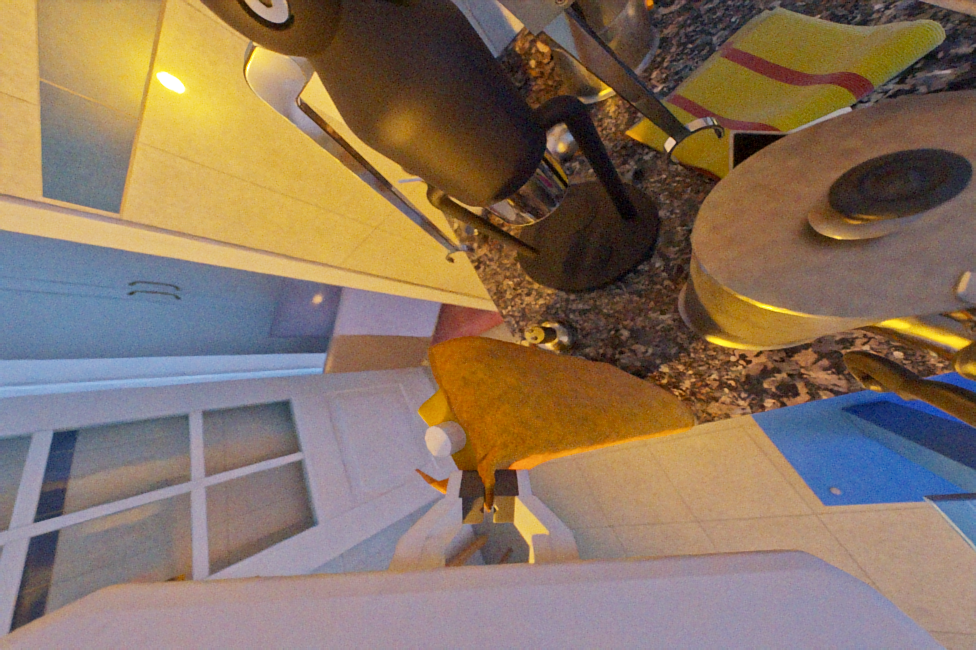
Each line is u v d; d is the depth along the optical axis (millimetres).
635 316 286
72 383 830
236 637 57
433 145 131
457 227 447
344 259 645
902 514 723
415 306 1229
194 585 67
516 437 126
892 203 63
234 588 67
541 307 348
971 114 69
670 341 266
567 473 1219
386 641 58
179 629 58
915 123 73
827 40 221
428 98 112
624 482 1091
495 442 125
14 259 1185
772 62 239
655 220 270
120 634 57
